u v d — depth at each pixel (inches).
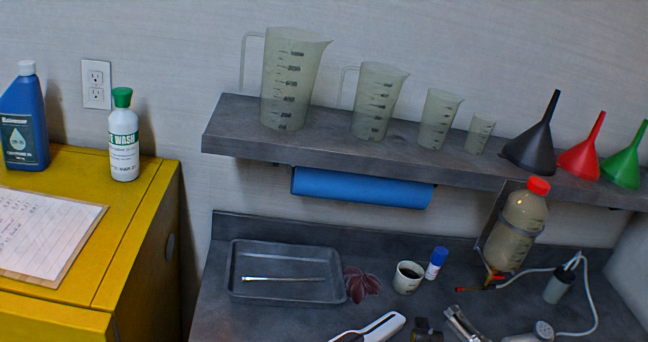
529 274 44.86
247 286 36.54
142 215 29.26
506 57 33.51
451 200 40.89
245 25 31.49
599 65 33.95
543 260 45.45
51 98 33.40
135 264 25.54
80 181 31.18
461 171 28.62
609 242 45.78
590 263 46.54
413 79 34.34
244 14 31.04
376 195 32.24
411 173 28.51
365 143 30.03
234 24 31.39
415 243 42.70
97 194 30.23
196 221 40.81
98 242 25.85
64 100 33.60
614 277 45.16
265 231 40.97
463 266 44.45
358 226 41.95
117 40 31.34
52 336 20.46
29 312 19.89
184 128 35.68
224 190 39.09
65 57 31.66
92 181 31.53
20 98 27.62
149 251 29.12
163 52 32.16
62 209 27.50
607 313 40.30
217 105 31.35
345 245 42.33
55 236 25.03
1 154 31.96
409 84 34.56
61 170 31.91
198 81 33.60
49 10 29.51
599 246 45.98
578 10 31.33
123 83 33.24
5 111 27.76
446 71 34.06
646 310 39.06
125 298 23.71
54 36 30.65
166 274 36.35
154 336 32.87
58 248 24.19
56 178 30.82
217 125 28.31
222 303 34.37
